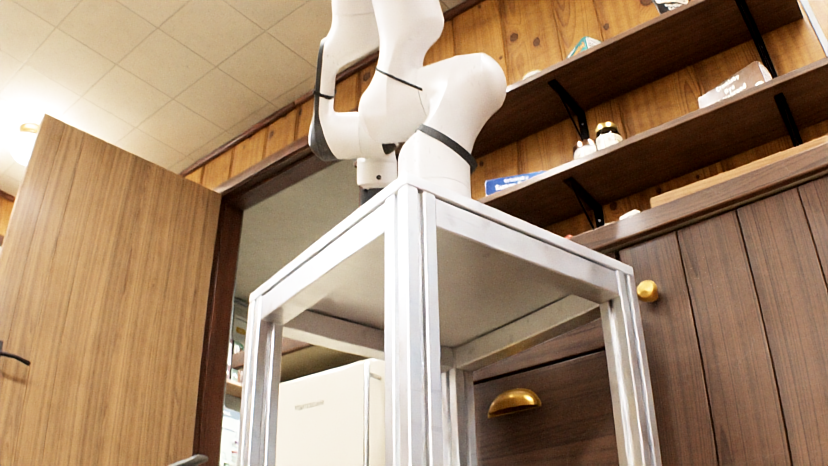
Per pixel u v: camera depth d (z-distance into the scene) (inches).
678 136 62.58
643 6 79.89
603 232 45.98
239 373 169.68
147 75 110.75
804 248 37.71
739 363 37.69
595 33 83.01
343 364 64.36
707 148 64.21
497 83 43.47
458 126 42.54
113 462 89.26
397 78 44.48
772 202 40.06
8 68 106.36
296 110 117.95
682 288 41.80
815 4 65.26
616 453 40.20
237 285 179.61
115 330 97.30
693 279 41.56
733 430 36.36
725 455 36.06
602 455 40.70
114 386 93.88
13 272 88.15
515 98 77.15
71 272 95.11
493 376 47.97
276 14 101.03
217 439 105.80
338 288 38.57
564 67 72.85
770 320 37.47
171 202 113.13
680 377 39.64
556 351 45.66
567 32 85.99
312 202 146.16
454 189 40.38
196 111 119.47
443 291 39.18
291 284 36.35
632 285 37.80
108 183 105.07
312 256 35.30
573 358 45.33
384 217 30.63
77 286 95.09
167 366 101.67
